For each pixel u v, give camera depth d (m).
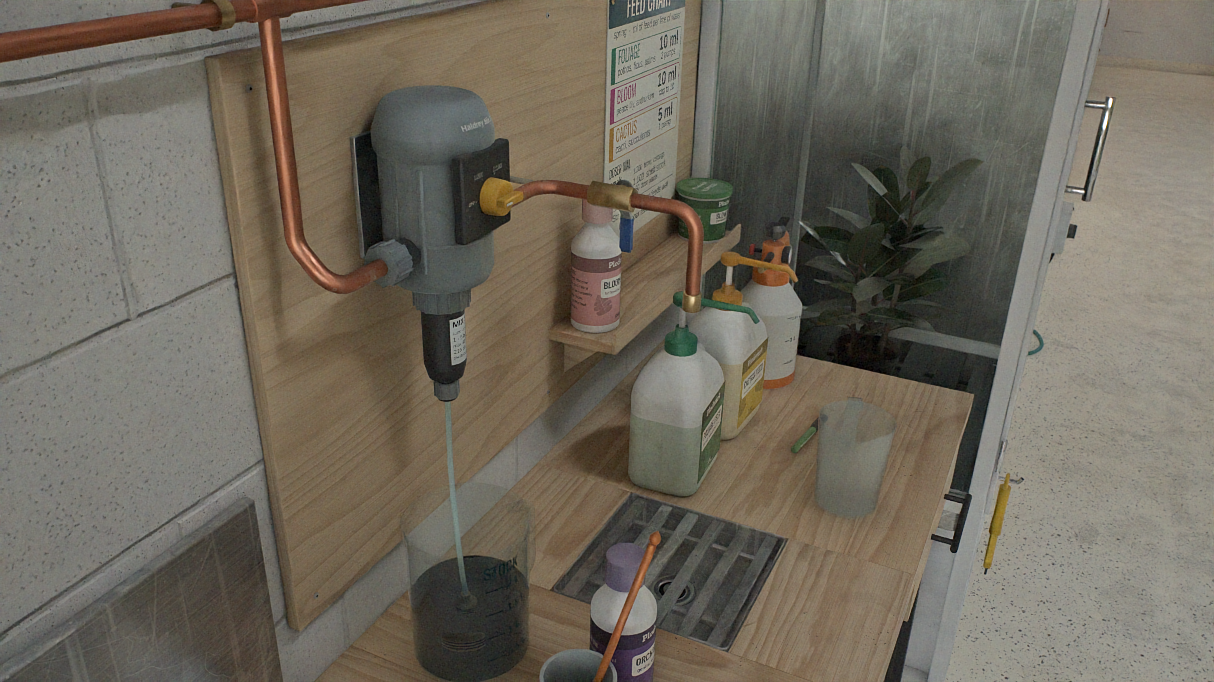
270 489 1.029
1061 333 4.250
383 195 1.013
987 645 2.541
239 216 0.894
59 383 0.783
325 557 1.118
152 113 0.808
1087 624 2.620
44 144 0.729
